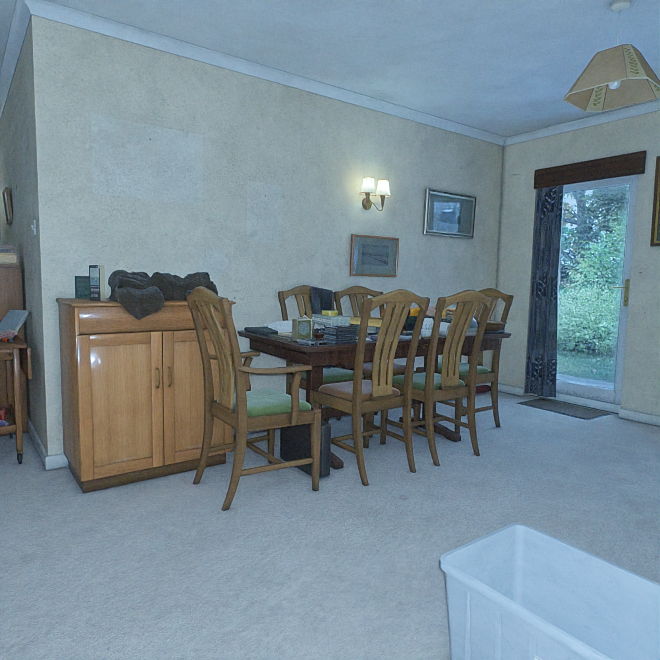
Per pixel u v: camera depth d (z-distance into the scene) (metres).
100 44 2.828
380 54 3.162
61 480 2.722
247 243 3.468
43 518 2.295
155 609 1.683
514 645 1.259
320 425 2.617
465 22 2.752
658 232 3.922
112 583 1.821
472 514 2.413
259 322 3.578
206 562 1.966
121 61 2.899
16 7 2.672
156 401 2.672
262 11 2.678
